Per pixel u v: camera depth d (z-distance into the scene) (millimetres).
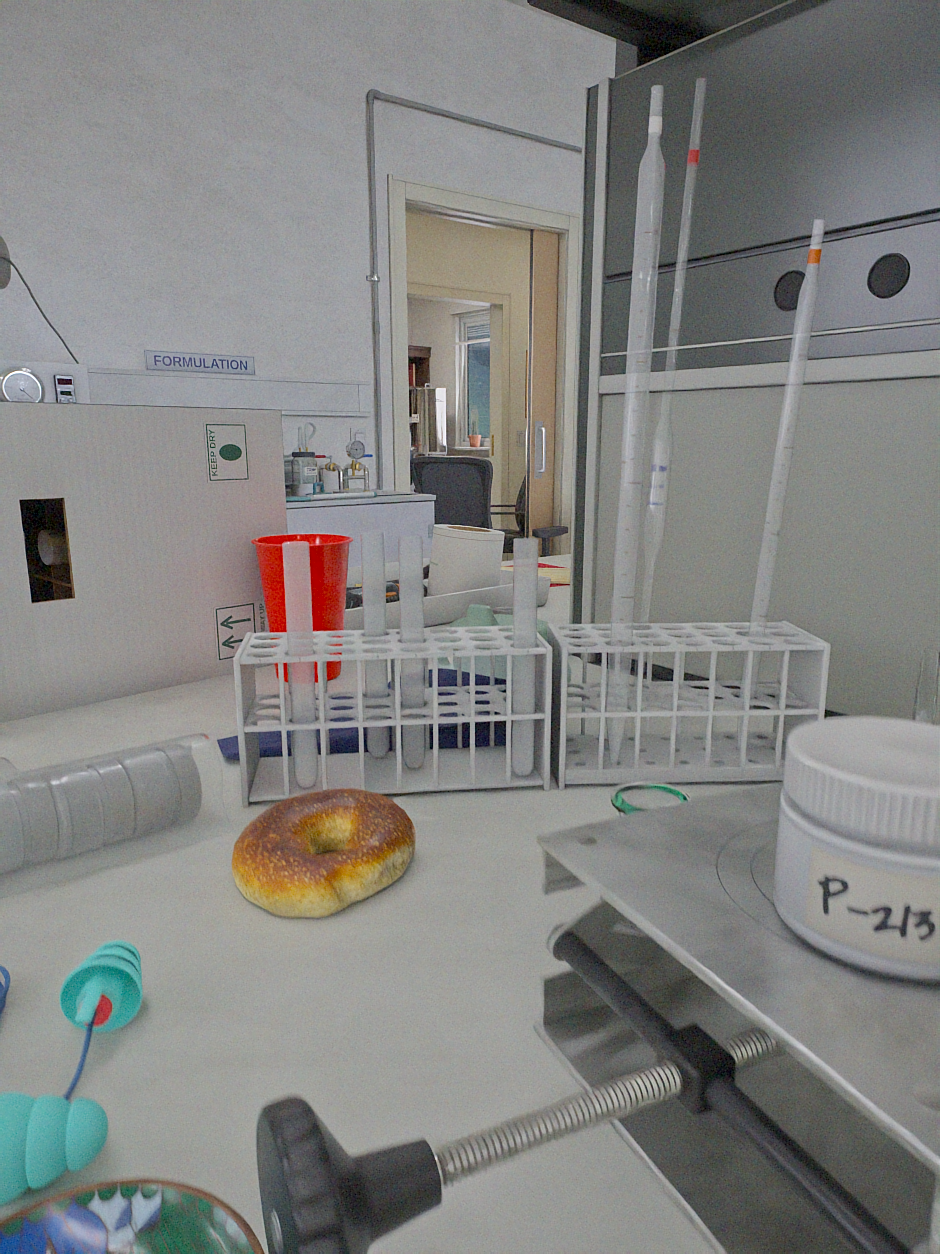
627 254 805
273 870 436
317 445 3832
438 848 505
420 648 573
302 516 3106
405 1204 221
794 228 676
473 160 4061
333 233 3706
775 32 668
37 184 3029
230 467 835
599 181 814
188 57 3250
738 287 720
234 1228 250
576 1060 330
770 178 686
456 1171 233
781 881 271
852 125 632
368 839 460
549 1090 320
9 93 2940
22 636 726
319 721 559
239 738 548
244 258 3497
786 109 669
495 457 6723
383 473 4061
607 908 341
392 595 1173
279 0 3412
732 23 792
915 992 240
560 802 568
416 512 3400
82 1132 275
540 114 4244
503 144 4145
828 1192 223
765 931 268
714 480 767
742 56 691
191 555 821
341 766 610
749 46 686
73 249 3127
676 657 570
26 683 734
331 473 3897
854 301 647
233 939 415
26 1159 268
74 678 762
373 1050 341
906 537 643
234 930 423
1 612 712
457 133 3985
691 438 780
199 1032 352
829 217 653
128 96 3152
